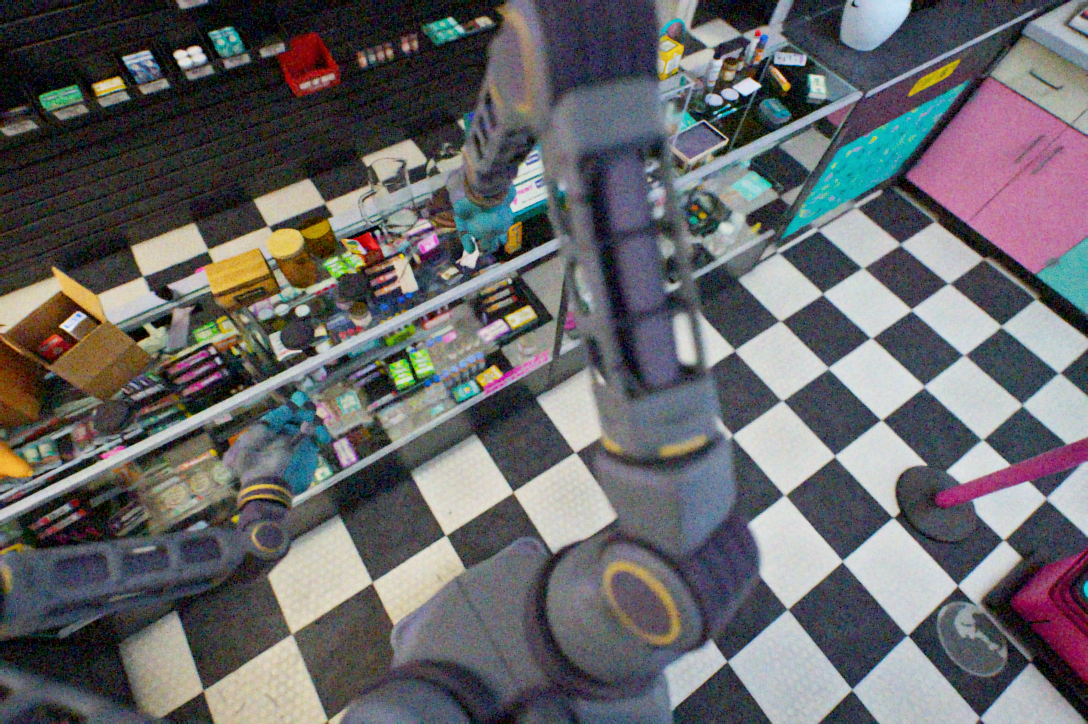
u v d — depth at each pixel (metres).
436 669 0.611
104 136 2.139
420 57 2.642
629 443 0.448
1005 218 2.546
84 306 1.083
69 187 2.207
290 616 1.829
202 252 2.544
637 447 0.445
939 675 1.826
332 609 1.845
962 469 2.183
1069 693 1.816
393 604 1.860
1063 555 2.035
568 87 0.393
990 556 2.022
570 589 0.582
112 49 1.944
